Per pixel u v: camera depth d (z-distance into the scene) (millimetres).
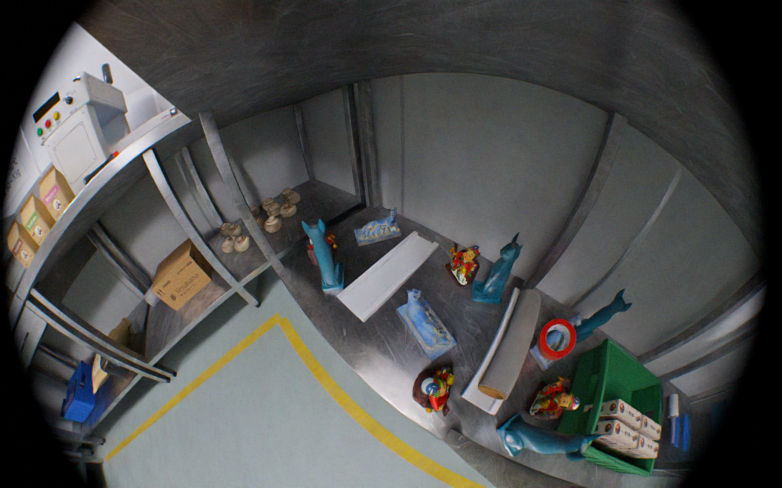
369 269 592
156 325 336
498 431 206
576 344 304
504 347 325
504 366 281
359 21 91
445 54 195
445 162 554
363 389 477
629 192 145
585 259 326
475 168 490
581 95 125
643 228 129
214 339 541
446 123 462
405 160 667
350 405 432
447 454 276
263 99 396
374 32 122
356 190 905
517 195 434
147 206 385
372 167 747
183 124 189
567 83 117
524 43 76
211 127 234
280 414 372
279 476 177
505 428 205
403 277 562
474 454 117
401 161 682
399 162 694
